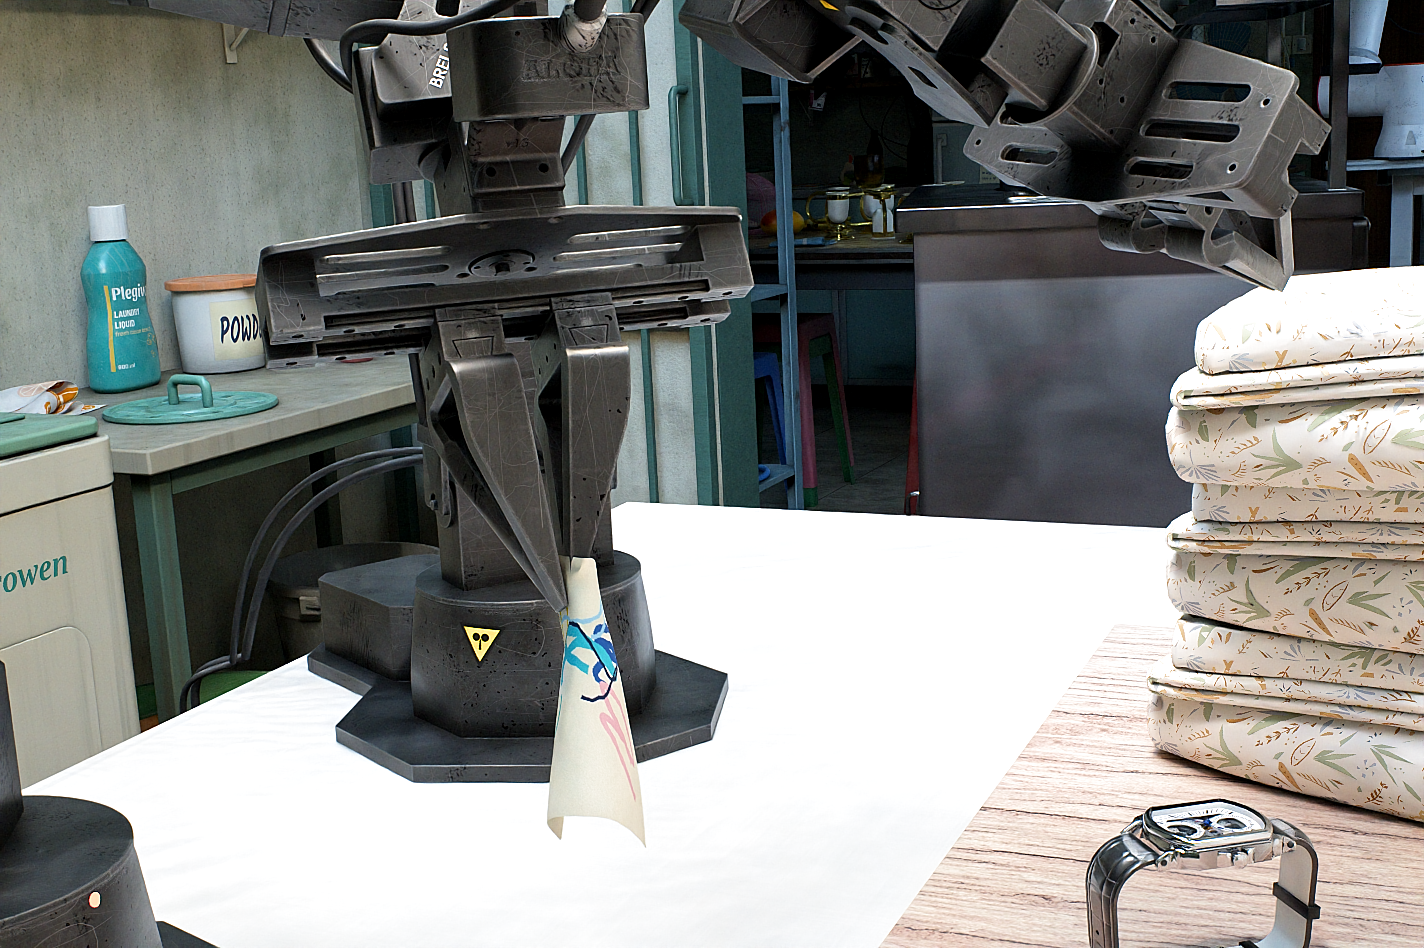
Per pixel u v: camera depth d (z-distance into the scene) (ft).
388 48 1.759
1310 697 2.609
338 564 8.625
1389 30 27.379
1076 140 2.082
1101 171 2.062
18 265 7.346
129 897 1.995
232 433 6.352
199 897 2.509
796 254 14.031
